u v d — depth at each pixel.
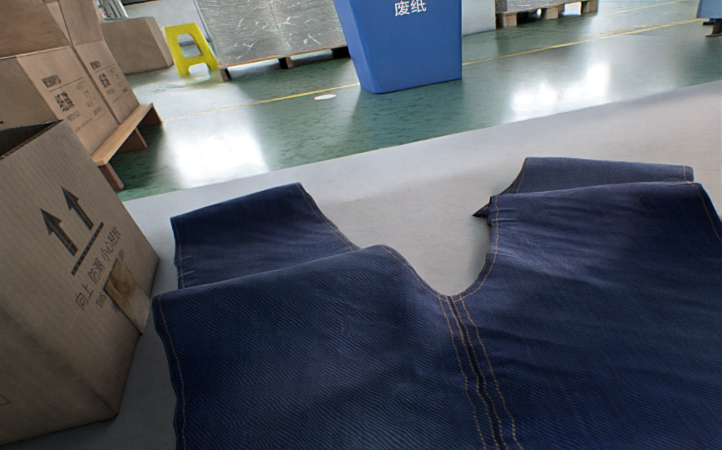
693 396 0.231
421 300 0.314
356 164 0.634
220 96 2.797
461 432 0.232
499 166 0.549
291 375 0.287
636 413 0.227
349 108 1.952
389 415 0.248
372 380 0.273
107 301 0.320
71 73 1.509
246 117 2.111
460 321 0.308
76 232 0.314
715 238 0.339
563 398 0.241
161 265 0.452
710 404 0.226
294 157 1.440
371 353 0.292
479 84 1.988
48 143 0.323
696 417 0.221
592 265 0.340
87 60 1.717
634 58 1.983
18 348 0.234
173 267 0.444
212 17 3.258
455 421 0.239
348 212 0.497
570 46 2.504
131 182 1.464
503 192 0.479
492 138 0.646
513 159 0.562
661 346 0.263
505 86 1.879
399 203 0.498
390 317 0.306
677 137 0.546
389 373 0.276
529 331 0.290
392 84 2.107
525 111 1.509
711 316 0.277
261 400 0.272
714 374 0.241
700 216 0.350
